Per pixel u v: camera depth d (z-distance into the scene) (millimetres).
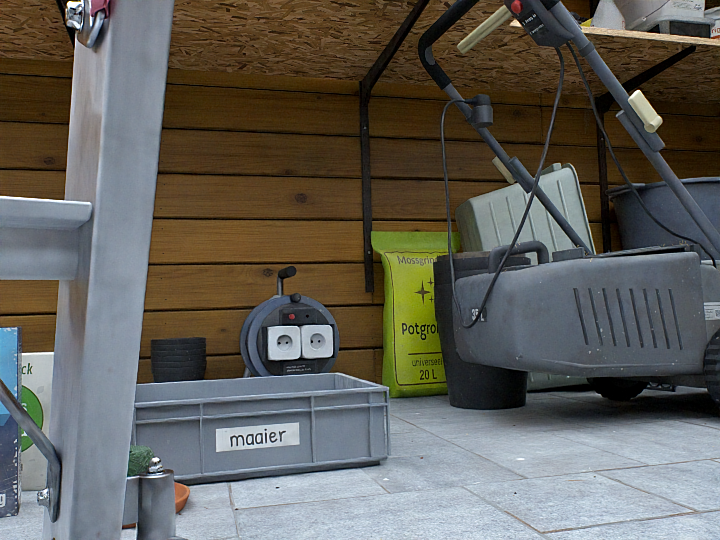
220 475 907
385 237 1840
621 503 756
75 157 366
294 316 1575
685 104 2270
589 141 2158
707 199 1817
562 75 1205
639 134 1201
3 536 708
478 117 1493
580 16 2184
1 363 787
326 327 1597
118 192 326
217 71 1840
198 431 906
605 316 1204
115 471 371
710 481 839
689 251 1324
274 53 1727
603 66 1153
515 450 1063
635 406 1496
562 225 1574
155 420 883
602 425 1266
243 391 1202
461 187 2025
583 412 1431
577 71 1927
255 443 927
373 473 939
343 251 1912
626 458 982
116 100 313
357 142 1948
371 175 1952
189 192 1811
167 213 1791
